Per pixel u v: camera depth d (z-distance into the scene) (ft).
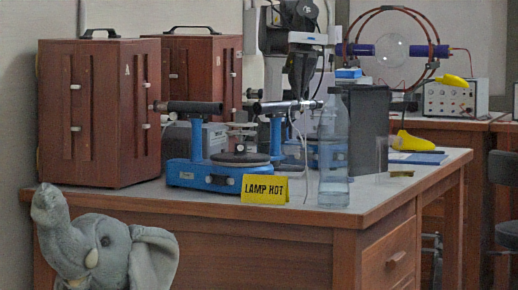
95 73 9.675
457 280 12.573
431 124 15.807
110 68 9.616
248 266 9.235
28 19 10.006
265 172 9.454
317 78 11.657
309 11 9.155
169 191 9.653
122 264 4.510
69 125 9.767
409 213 10.406
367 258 9.079
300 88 9.137
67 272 4.429
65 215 4.333
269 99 10.427
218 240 9.322
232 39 11.579
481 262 15.908
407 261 10.342
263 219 8.926
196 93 11.228
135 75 9.823
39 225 4.347
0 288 9.750
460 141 15.770
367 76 17.125
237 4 14.460
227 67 11.387
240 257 9.257
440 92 15.963
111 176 9.684
